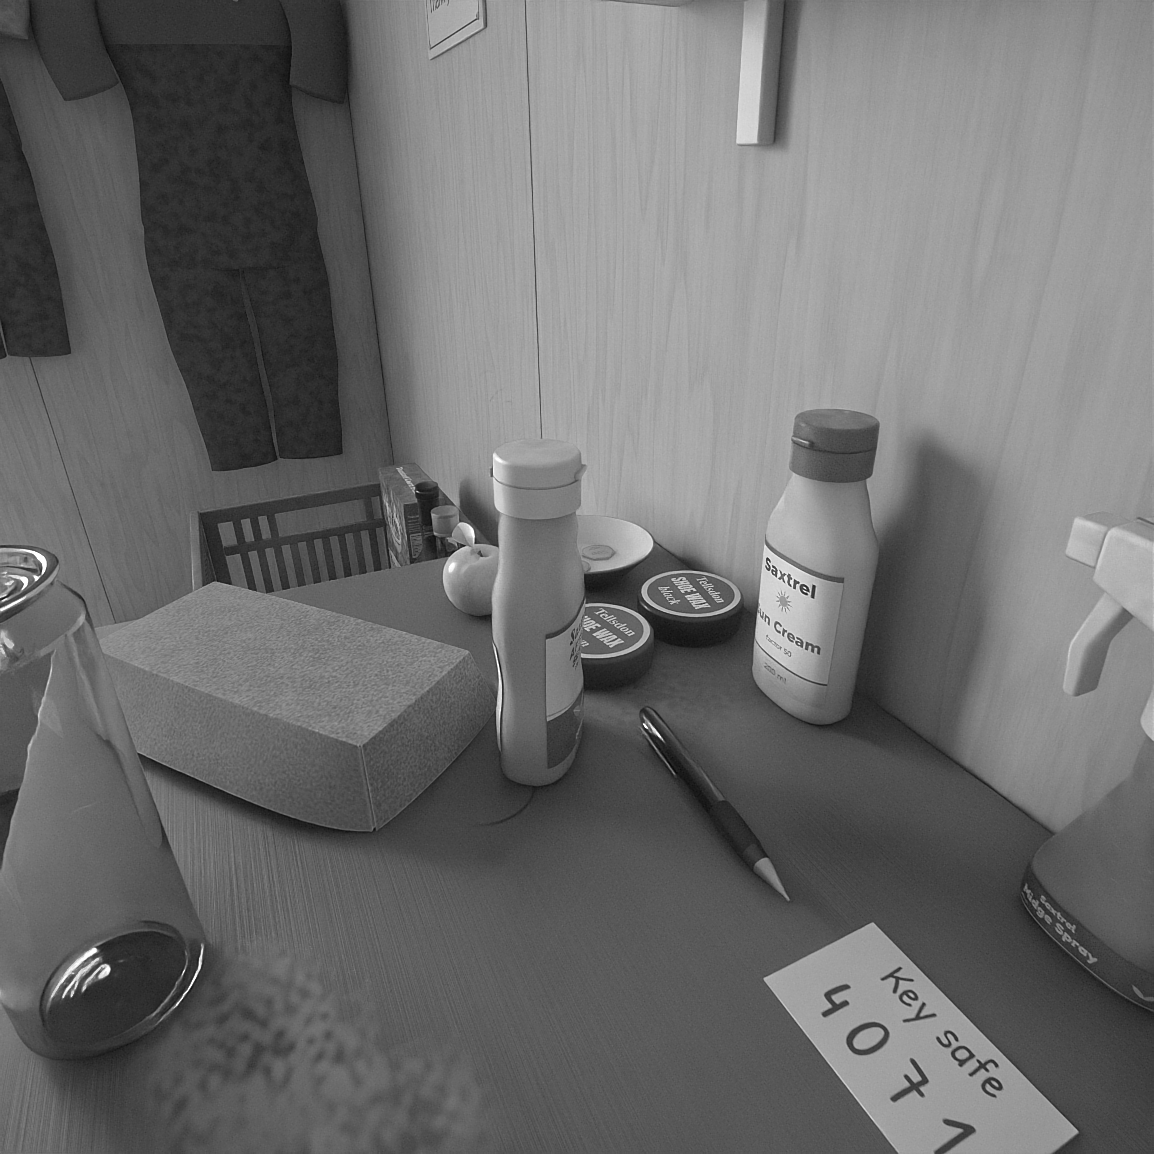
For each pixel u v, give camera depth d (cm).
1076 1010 26.8
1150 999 26.1
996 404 33.2
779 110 41.3
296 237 137.9
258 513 111.3
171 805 37.1
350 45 129.4
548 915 31.2
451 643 50.3
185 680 39.7
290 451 152.9
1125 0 25.2
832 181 39.0
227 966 29.2
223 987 28.4
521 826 35.6
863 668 44.5
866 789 37.4
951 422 35.5
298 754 35.9
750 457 50.4
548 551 33.0
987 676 36.6
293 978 28.7
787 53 39.9
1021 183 30.0
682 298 53.8
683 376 55.8
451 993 28.1
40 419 138.8
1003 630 35.2
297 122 137.0
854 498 37.0
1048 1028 26.3
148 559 157.0
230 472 157.0
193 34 119.3
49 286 125.8
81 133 124.6
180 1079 25.3
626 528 61.6
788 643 41.0
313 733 35.8
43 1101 24.6
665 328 56.7
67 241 129.8
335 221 146.3
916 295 35.8
